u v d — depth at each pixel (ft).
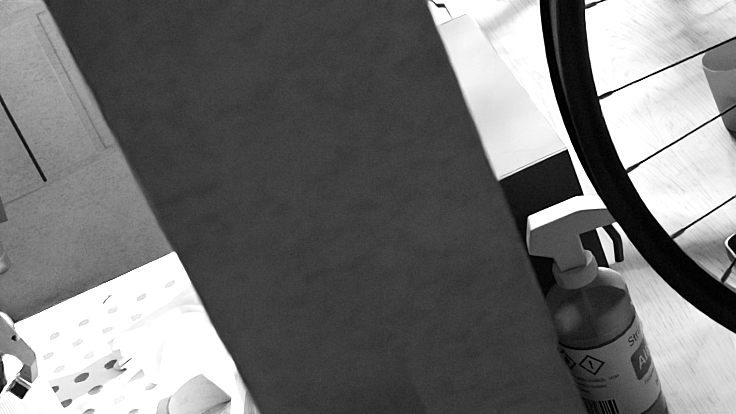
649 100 6.079
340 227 1.701
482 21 7.020
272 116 1.628
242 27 1.578
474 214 1.729
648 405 4.664
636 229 3.439
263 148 1.641
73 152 8.251
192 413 5.939
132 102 1.588
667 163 5.721
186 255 1.676
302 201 1.678
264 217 1.676
